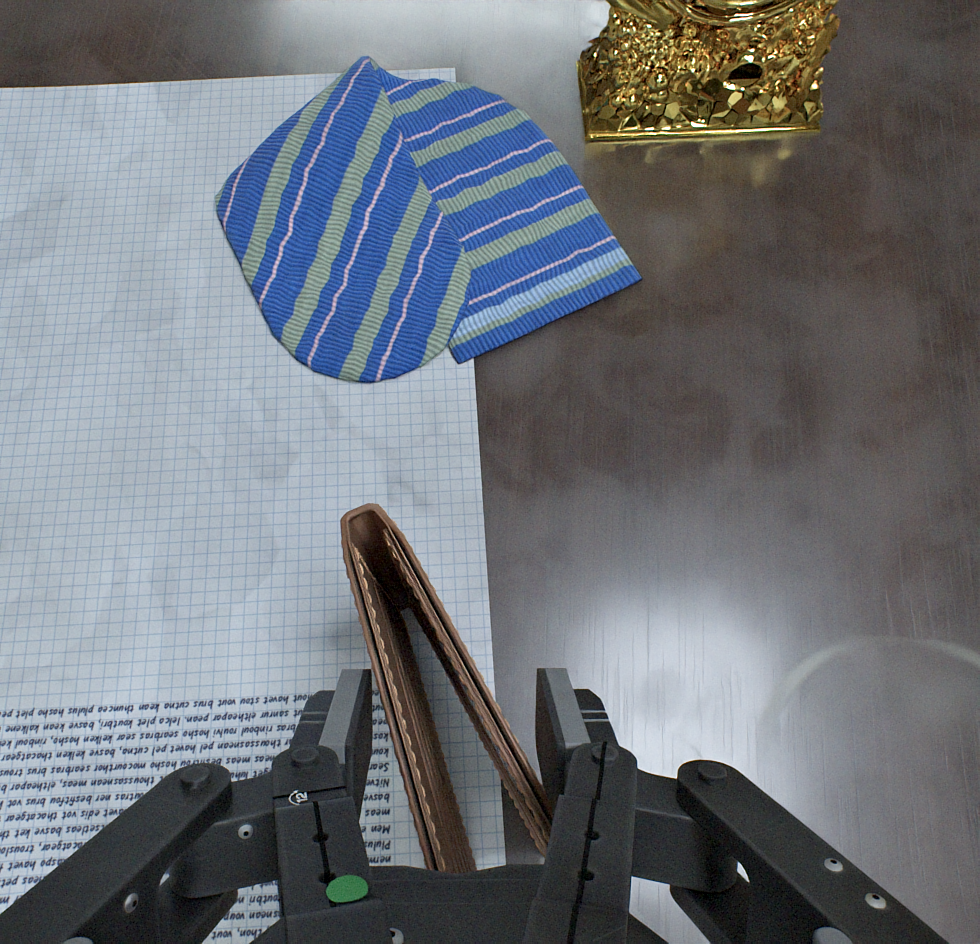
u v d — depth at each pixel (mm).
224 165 373
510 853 277
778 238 359
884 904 113
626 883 110
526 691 294
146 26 402
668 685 295
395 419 330
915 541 312
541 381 336
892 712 291
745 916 138
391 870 123
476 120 376
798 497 319
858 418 330
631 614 304
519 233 355
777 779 284
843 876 119
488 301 345
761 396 333
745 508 317
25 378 337
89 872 119
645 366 338
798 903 116
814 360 338
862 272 353
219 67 393
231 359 340
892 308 347
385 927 99
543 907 102
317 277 347
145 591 307
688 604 305
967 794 282
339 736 160
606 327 344
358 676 186
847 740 288
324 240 350
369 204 354
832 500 318
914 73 389
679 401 333
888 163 372
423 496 319
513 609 304
